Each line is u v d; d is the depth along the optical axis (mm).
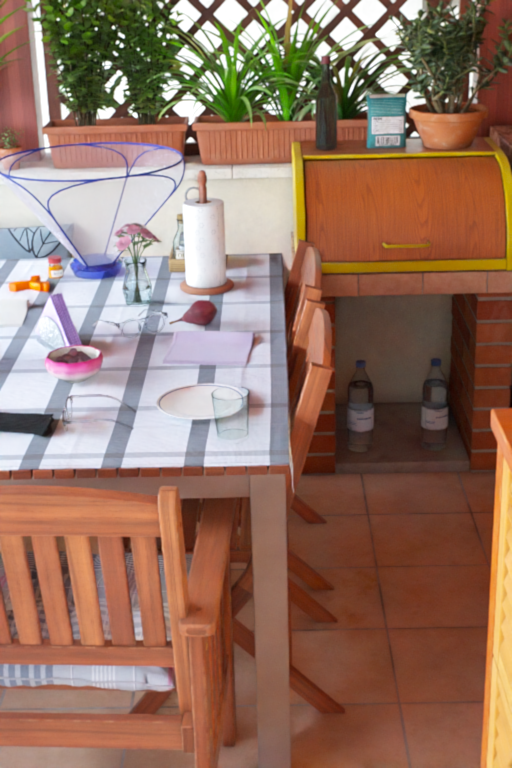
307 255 3395
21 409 2632
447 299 4393
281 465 2344
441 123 3899
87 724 2230
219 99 4236
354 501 3891
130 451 2416
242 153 4247
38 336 3075
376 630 3203
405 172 3839
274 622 2503
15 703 2949
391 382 4513
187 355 2908
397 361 4482
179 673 2191
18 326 3150
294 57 4106
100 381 2774
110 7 4092
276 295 3339
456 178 3814
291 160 4259
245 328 3090
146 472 2350
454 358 4362
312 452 4036
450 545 3611
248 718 2872
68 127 4199
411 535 3674
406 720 2849
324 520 3762
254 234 4311
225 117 4257
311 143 4123
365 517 3788
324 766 2706
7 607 2409
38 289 3426
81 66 4221
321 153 3957
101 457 2393
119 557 2074
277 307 3241
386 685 2978
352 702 2919
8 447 2449
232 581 3453
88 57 4184
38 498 2004
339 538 3669
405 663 3062
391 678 3005
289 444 2446
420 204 3775
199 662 2147
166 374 2804
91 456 2399
